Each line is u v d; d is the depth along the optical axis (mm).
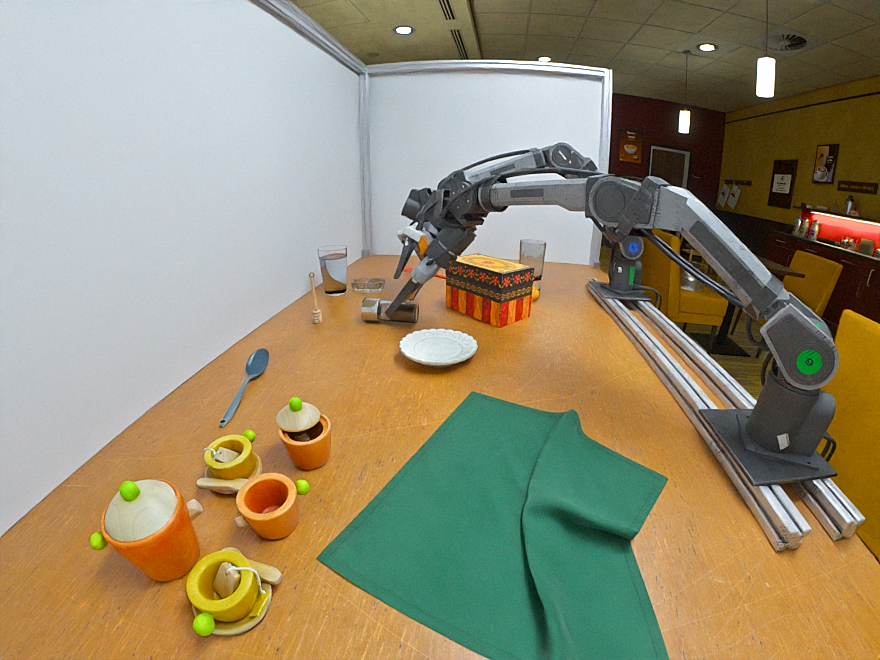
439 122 1182
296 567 252
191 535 234
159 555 198
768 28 2027
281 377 540
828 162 2859
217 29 450
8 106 190
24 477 236
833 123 2669
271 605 216
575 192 438
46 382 274
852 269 2338
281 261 803
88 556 214
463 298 793
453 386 527
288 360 593
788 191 3689
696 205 326
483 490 340
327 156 978
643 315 782
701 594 207
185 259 498
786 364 266
